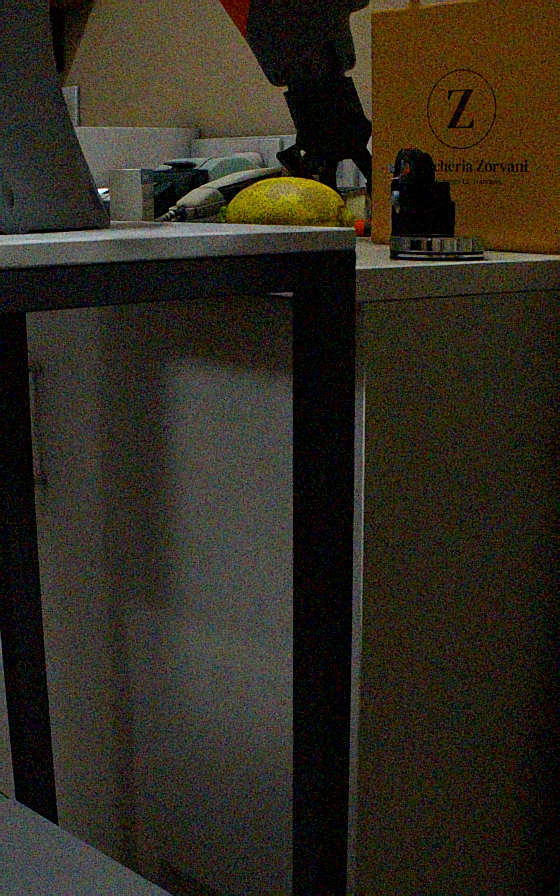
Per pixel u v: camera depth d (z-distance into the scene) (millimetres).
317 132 1444
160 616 1204
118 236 717
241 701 1127
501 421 1038
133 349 1165
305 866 929
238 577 1100
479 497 1040
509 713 1119
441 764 1080
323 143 1442
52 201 787
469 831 1123
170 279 743
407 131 1194
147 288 735
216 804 1187
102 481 1242
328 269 815
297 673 897
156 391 1148
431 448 997
